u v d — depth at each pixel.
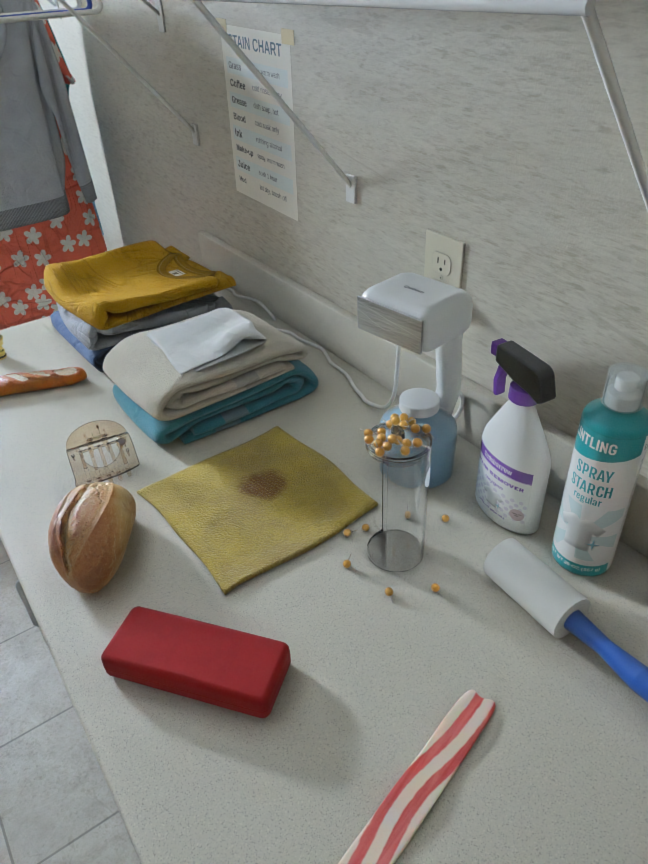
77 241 1.803
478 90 0.737
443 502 0.854
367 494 0.874
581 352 0.753
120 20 1.438
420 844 0.531
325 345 1.190
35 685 1.687
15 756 1.537
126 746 0.609
